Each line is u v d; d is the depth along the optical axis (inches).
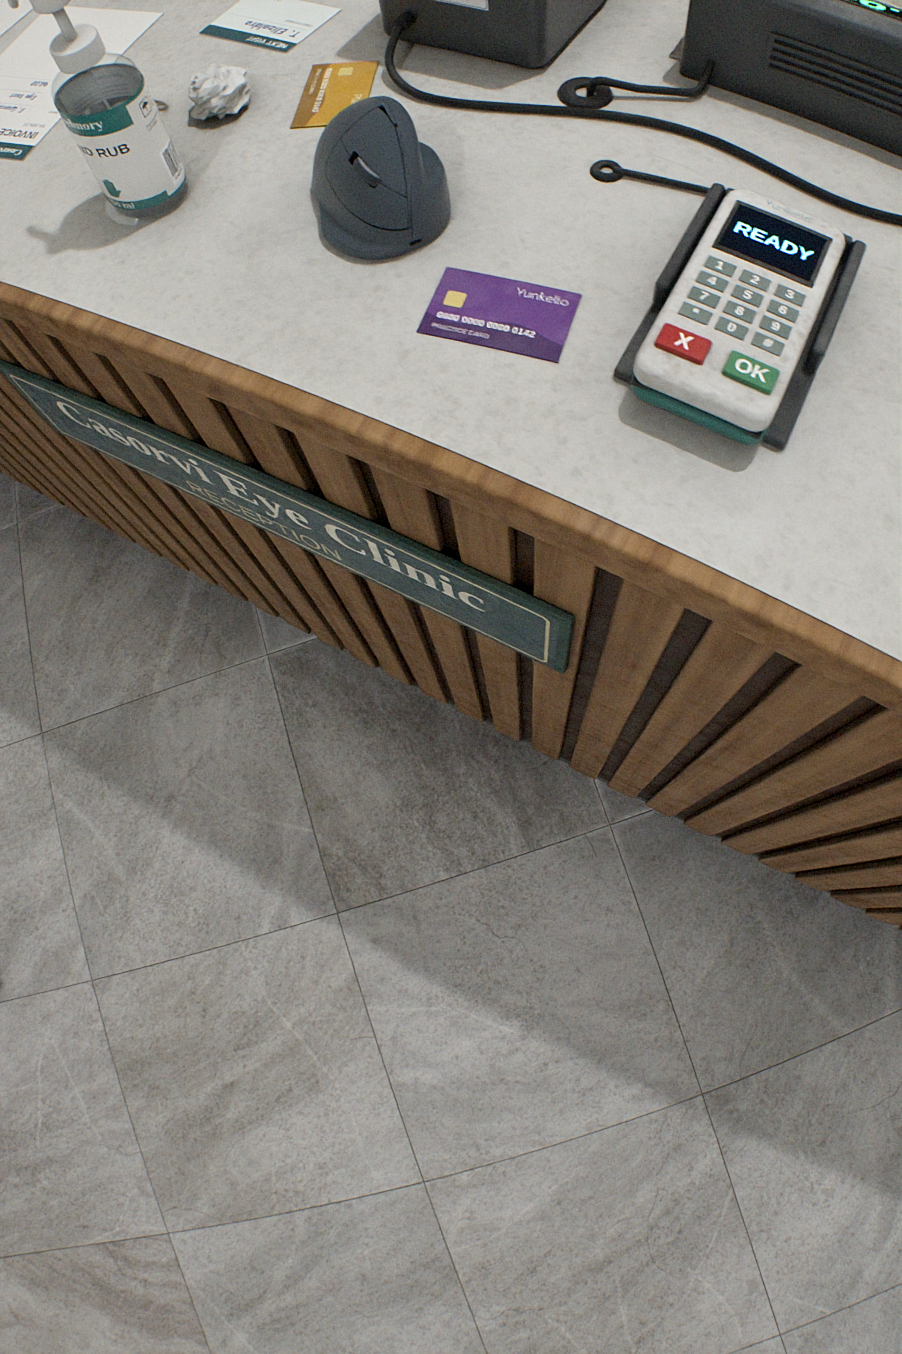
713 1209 42.97
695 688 24.23
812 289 16.03
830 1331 39.88
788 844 37.01
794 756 26.28
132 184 18.55
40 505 59.64
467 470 16.97
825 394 16.95
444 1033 47.28
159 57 22.43
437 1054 46.94
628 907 48.68
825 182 18.85
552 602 23.79
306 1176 45.14
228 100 20.21
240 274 18.99
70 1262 43.79
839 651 15.39
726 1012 46.45
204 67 21.98
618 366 17.07
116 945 49.89
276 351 18.17
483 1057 46.73
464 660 35.85
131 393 25.86
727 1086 45.15
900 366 17.07
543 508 16.62
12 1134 46.46
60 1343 42.18
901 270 17.88
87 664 55.53
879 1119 43.62
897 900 36.21
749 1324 40.51
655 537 16.23
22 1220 44.69
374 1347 41.59
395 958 48.74
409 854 50.49
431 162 17.88
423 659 39.94
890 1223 41.55
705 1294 41.35
